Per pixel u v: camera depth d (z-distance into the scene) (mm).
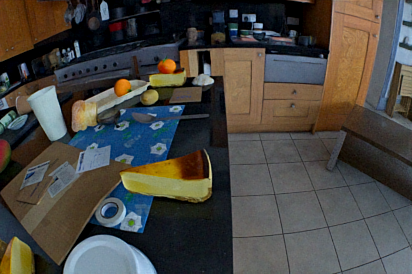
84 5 1681
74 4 1678
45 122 385
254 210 1244
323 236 996
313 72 1509
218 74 1594
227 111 1805
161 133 412
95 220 236
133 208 256
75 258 145
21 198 246
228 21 1879
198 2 1762
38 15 1684
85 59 1607
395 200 1057
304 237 1020
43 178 293
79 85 1647
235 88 1668
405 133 1077
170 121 451
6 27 1359
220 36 1524
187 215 248
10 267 115
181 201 268
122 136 413
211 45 1428
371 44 1253
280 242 1023
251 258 963
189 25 1923
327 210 1150
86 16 1707
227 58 1509
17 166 338
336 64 1433
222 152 352
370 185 1244
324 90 1599
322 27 1387
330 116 1750
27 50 1834
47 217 226
